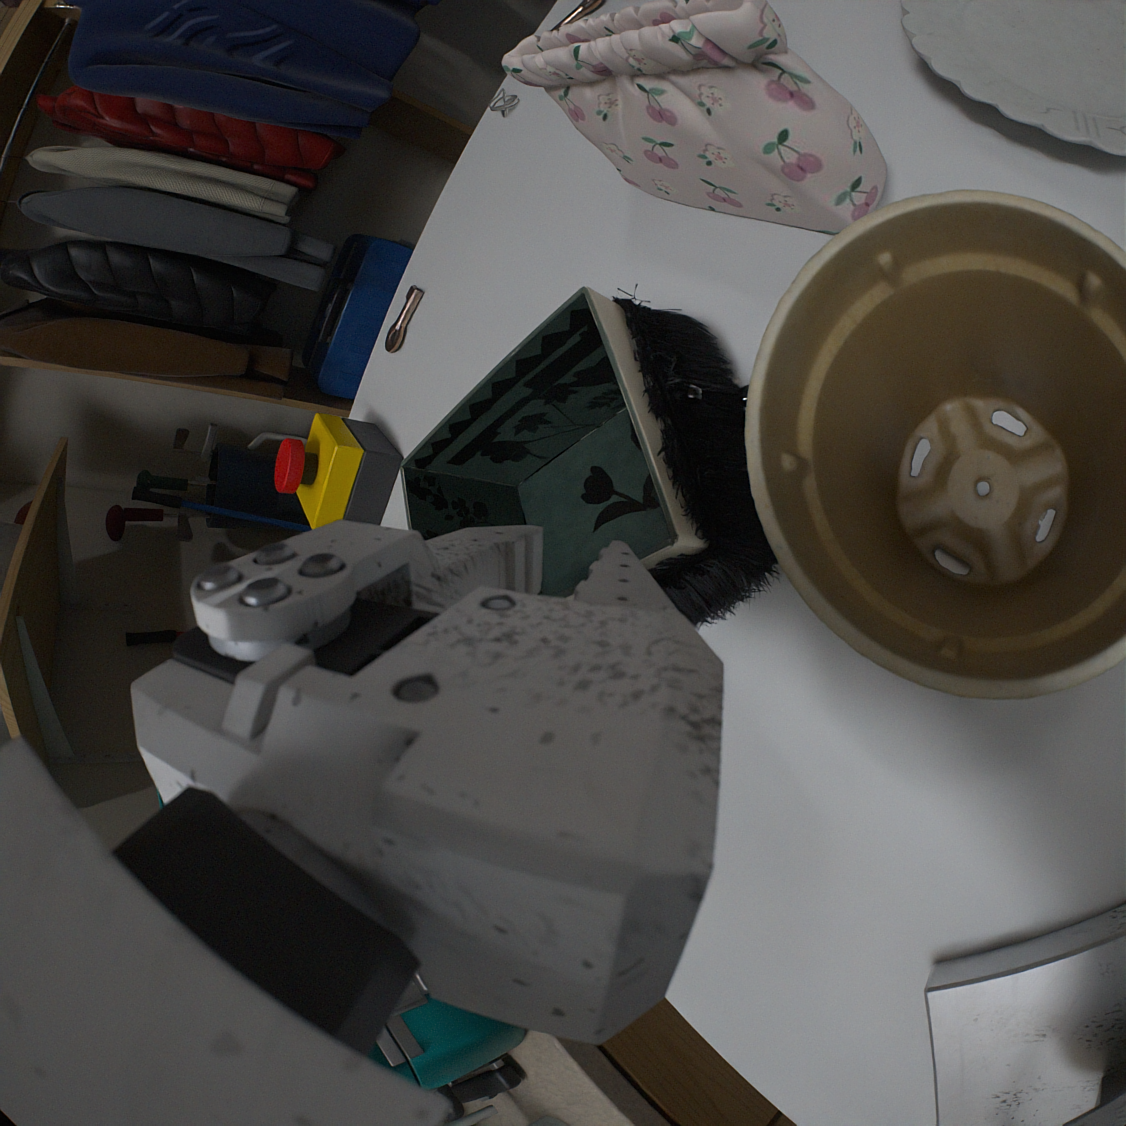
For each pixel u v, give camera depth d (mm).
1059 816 100
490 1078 312
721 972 174
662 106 134
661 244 219
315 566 61
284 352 1045
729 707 188
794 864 162
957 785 127
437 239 370
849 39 141
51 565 715
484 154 337
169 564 1163
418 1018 279
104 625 879
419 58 1058
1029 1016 74
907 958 124
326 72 605
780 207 158
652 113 141
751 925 170
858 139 113
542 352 179
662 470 135
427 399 352
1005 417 124
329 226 1268
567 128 271
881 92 138
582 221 256
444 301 350
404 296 398
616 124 162
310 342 1348
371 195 1281
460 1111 265
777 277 180
